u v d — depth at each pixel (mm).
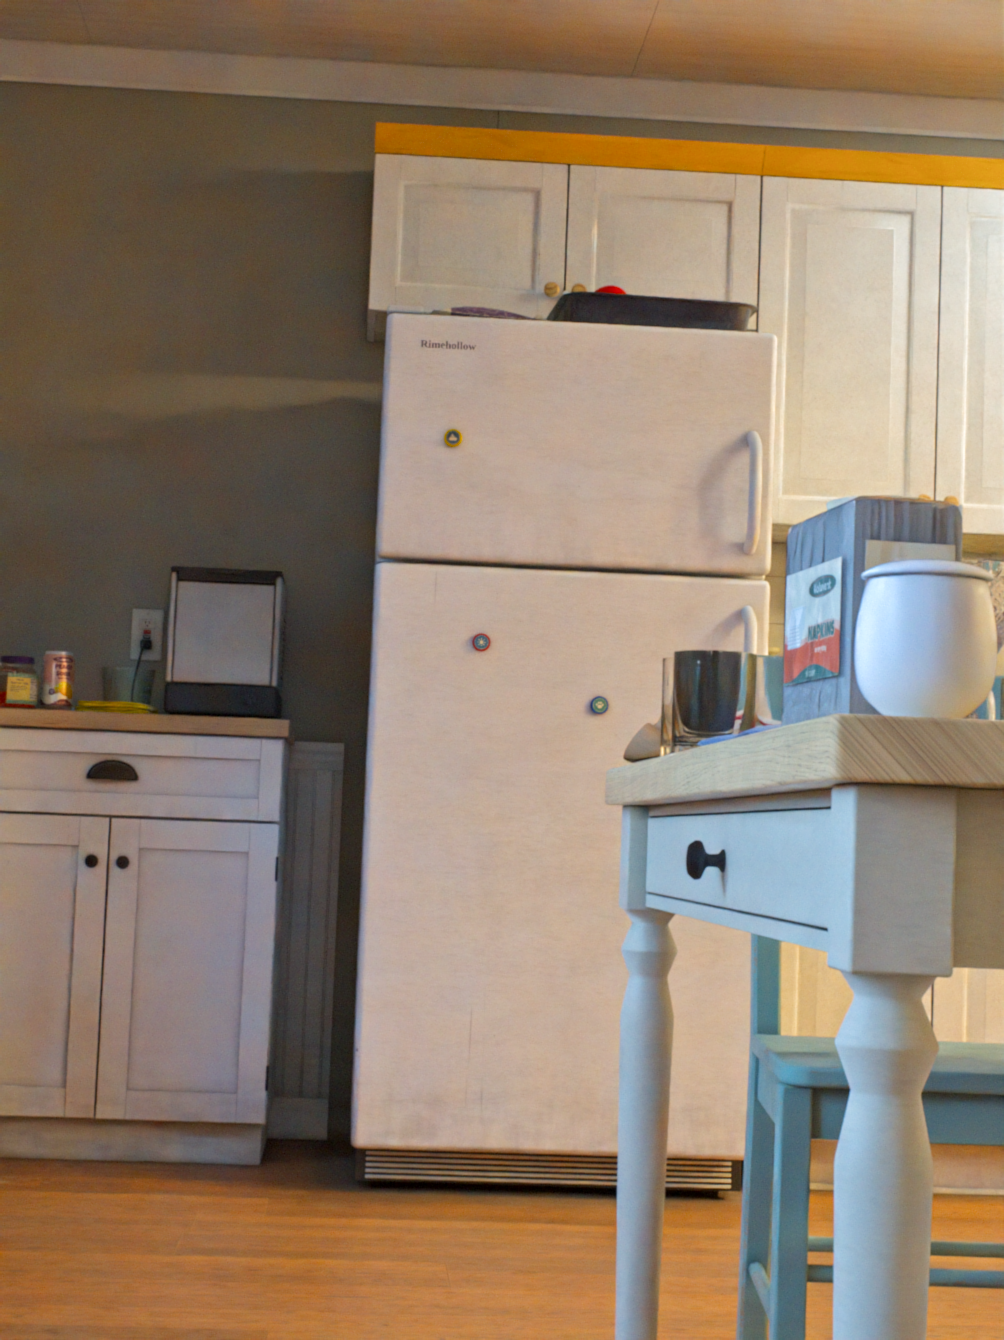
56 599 4979
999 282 4857
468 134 4775
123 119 5070
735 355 4321
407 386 4275
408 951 4194
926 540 1545
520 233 4797
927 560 1398
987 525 4813
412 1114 4172
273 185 5081
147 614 4984
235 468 5027
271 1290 3289
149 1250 3561
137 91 5077
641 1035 2422
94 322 5031
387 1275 3435
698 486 4297
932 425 4822
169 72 5055
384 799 4212
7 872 4476
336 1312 3156
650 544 4282
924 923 1338
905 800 1342
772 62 4959
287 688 4997
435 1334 3042
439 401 4276
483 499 4268
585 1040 4203
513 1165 4254
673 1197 4302
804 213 4846
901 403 4828
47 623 4973
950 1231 4039
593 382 4299
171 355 5037
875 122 5166
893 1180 1327
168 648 4578
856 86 5094
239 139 5084
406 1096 4173
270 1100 4691
